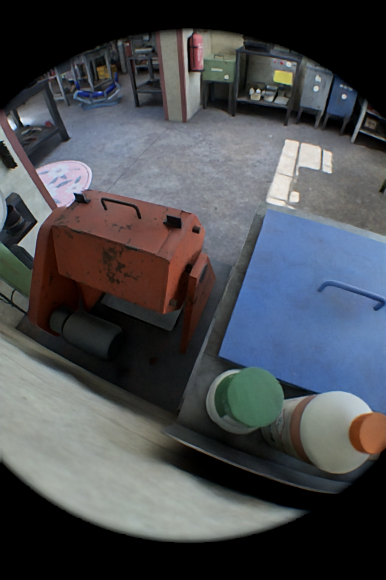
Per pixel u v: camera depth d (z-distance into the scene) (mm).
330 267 465
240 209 1854
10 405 158
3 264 821
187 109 2650
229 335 403
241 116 2787
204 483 196
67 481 98
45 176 2290
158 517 102
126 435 257
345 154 2275
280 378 361
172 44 1979
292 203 1869
